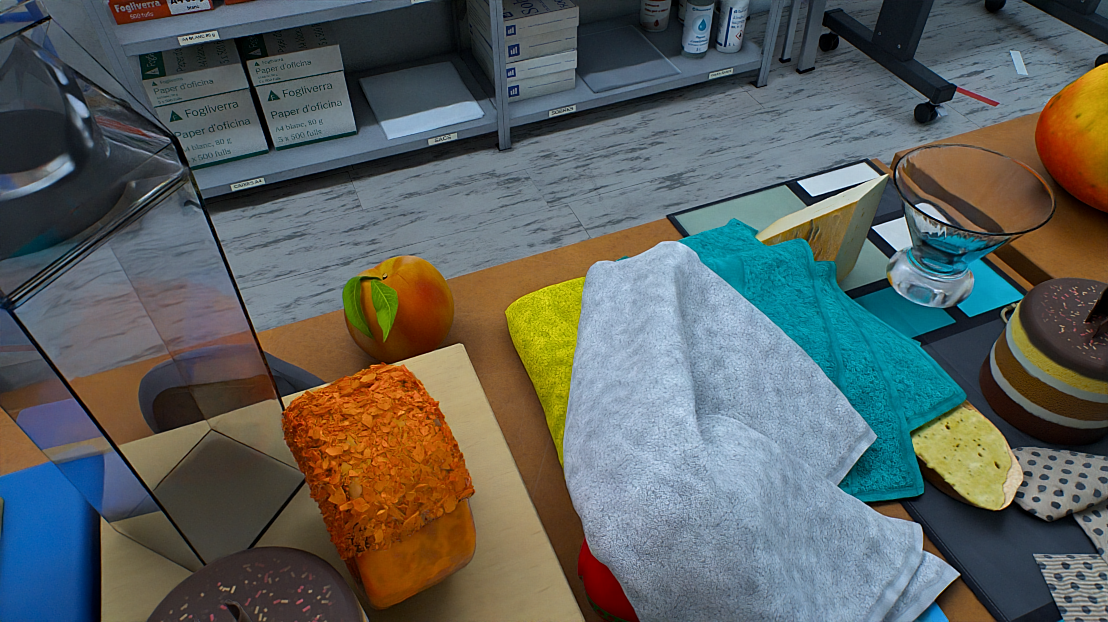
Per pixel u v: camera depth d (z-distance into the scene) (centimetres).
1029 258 64.8
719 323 49.7
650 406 39.9
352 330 54.2
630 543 36.9
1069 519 48.3
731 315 49.9
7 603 37.8
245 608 29.3
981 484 48.2
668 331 43.4
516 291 62.8
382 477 30.5
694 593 36.9
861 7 292.4
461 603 37.0
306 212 212.9
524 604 37.0
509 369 57.2
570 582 45.9
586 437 41.8
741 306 50.1
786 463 41.9
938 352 57.6
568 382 52.1
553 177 222.6
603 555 37.3
